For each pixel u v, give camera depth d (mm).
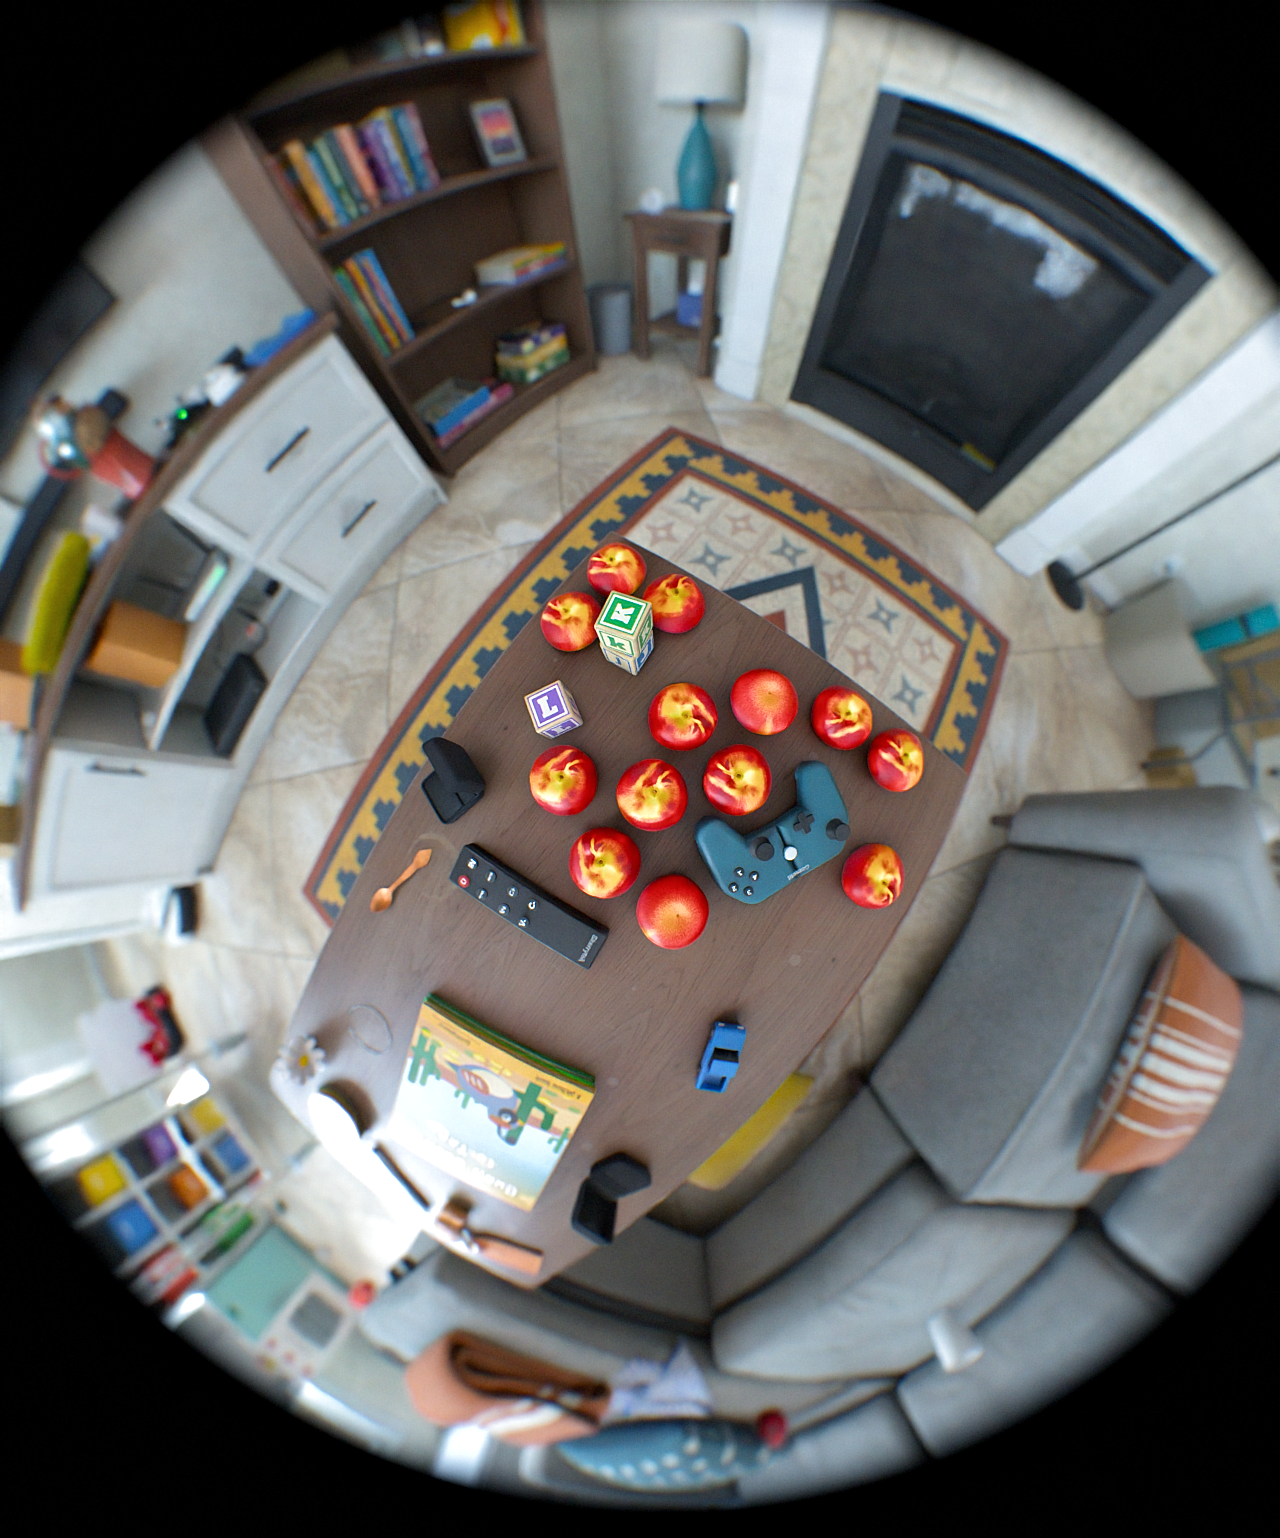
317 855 735
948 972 559
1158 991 209
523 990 286
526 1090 249
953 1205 228
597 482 930
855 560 873
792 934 296
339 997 276
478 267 543
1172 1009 177
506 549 887
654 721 301
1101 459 442
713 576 858
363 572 850
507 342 798
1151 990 222
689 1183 579
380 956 288
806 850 283
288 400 366
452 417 797
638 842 312
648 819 283
